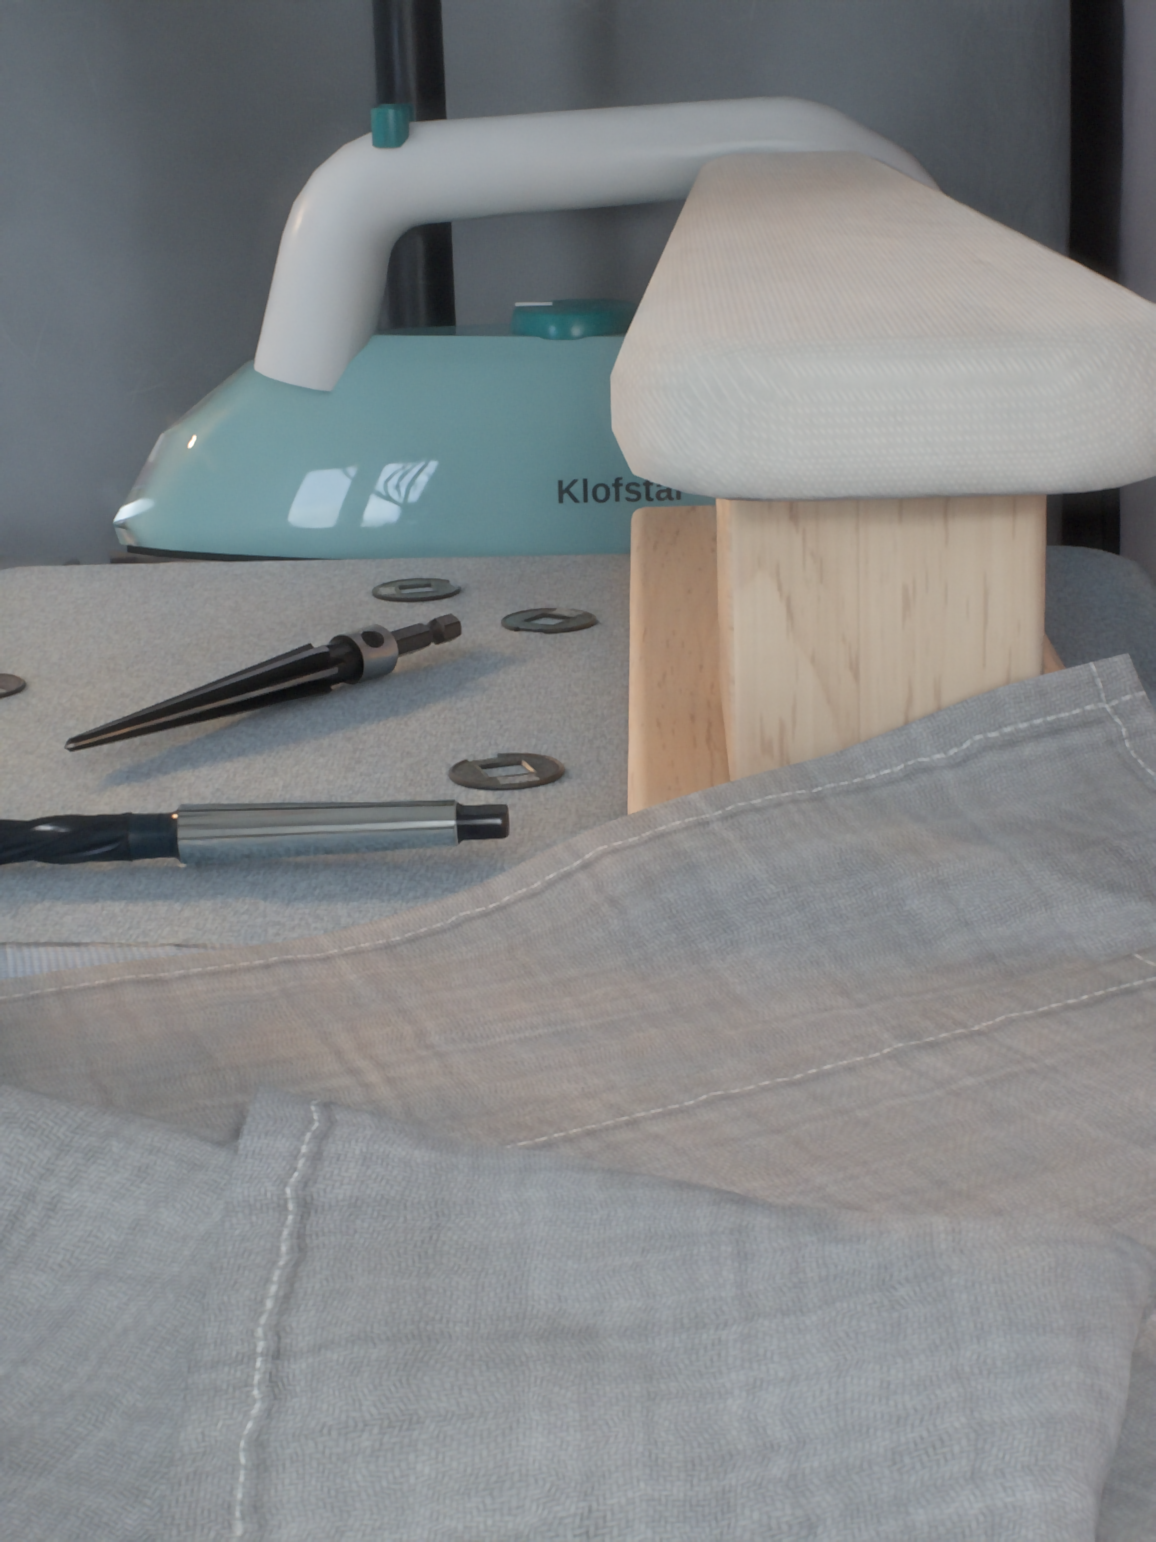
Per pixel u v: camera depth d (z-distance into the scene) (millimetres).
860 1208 386
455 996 471
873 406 439
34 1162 379
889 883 490
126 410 1146
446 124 855
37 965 496
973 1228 336
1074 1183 390
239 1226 359
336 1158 369
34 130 1125
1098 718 525
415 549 862
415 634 699
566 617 743
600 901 493
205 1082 440
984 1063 432
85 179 1123
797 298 492
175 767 620
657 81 1084
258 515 877
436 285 1006
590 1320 334
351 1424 320
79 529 1170
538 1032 455
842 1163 400
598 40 1077
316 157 1107
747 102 847
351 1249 352
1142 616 726
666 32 1080
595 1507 300
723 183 729
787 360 440
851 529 516
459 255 1116
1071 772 518
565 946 486
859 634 522
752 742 528
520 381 851
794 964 476
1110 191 1179
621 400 460
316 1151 371
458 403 856
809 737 528
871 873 493
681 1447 307
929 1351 311
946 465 443
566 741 630
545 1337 331
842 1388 310
